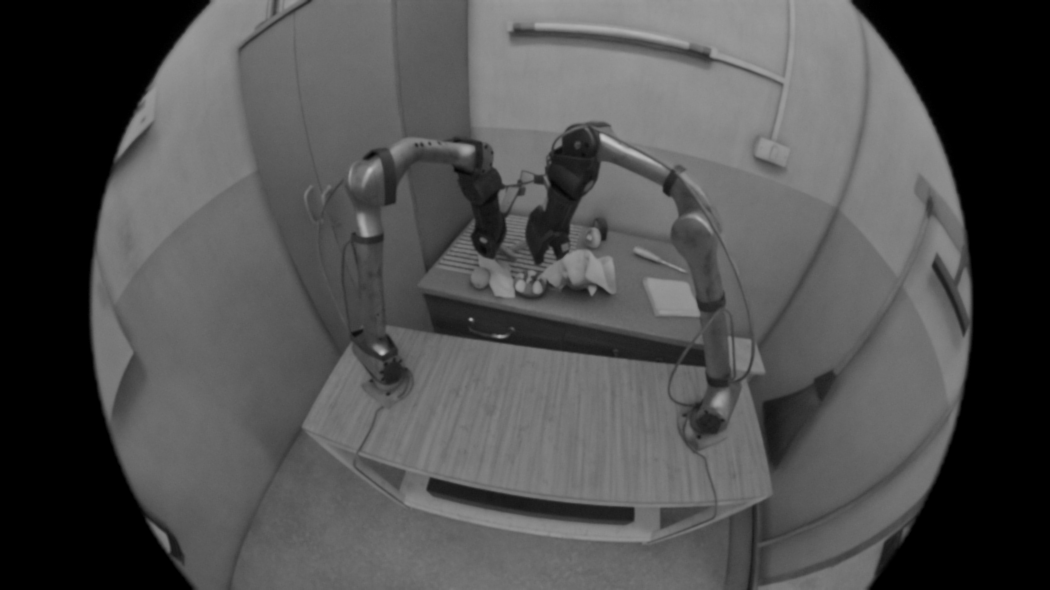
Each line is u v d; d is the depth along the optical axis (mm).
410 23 527
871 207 575
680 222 402
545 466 553
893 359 447
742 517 975
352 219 892
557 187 553
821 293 871
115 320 257
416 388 668
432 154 481
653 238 1121
